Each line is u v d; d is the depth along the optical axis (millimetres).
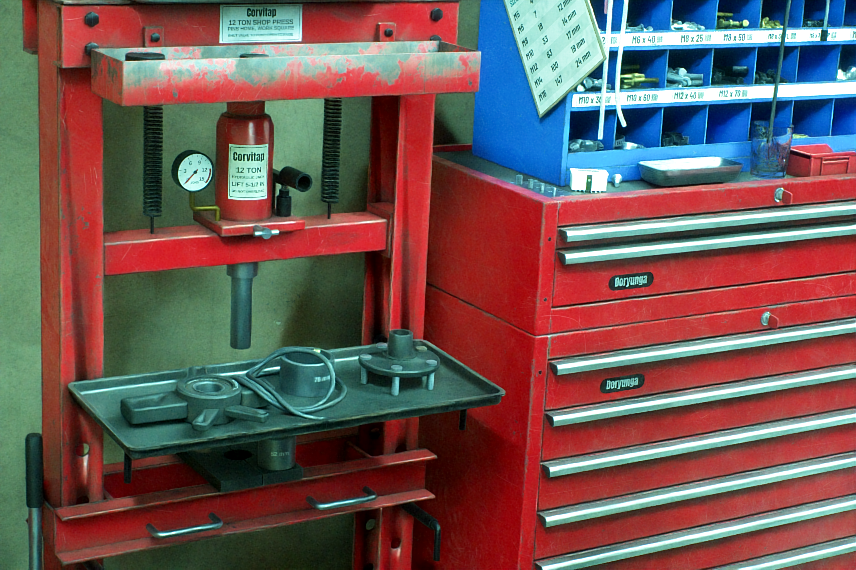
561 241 2884
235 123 2724
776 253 3148
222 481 2800
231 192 2751
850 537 3459
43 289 2696
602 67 3076
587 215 2897
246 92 2495
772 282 3164
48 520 2738
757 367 3198
